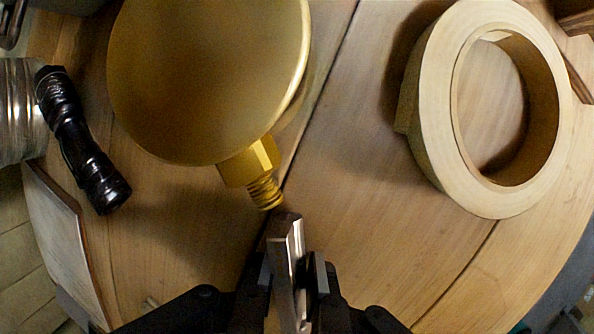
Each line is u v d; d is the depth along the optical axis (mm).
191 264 156
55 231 203
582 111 67
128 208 156
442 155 82
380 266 127
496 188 79
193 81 75
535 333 1017
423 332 136
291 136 117
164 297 179
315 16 99
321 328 70
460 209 109
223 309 78
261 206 94
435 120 79
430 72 74
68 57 134
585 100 60
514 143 91
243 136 77
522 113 86
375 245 124
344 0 93
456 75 72
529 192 75
